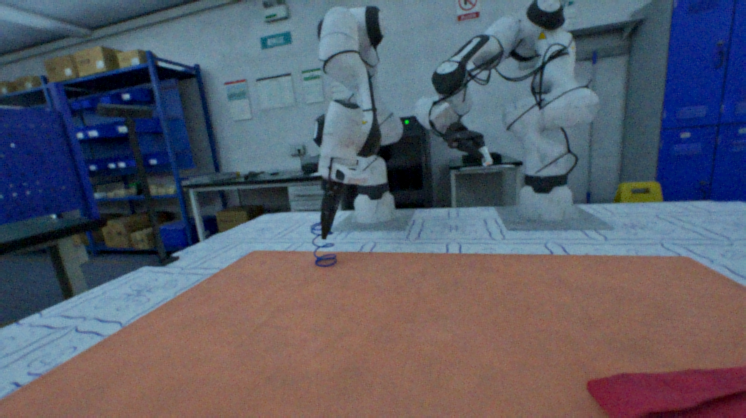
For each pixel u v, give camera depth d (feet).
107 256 11.295
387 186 3.553
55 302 7.748
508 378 1.180
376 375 1.260
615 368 1.178
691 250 2.115
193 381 1.326
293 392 1.213
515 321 1.523
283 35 9.645
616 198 6.467
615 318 1.472
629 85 7.481
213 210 11.958
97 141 11.216
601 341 1.328
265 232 3.667
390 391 1.173
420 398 1.128
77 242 11.479
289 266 2.523
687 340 1.286
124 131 9.353
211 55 10.493
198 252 3.142
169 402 1.224
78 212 14.108
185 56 10.776
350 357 1.380
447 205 9.316
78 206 4.376
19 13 9.554
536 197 3.033
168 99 9.962
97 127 10.097
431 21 8.444
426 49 8.635
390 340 1.470
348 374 1.280
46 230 4.018
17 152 3.781
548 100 2.821
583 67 7.748
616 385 0.971
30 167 3.893
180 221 10.920
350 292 1.983
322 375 1.288
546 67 2.985
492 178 8.921
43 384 1.399
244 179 8.943
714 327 1.347
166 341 1.640
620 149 7.921
